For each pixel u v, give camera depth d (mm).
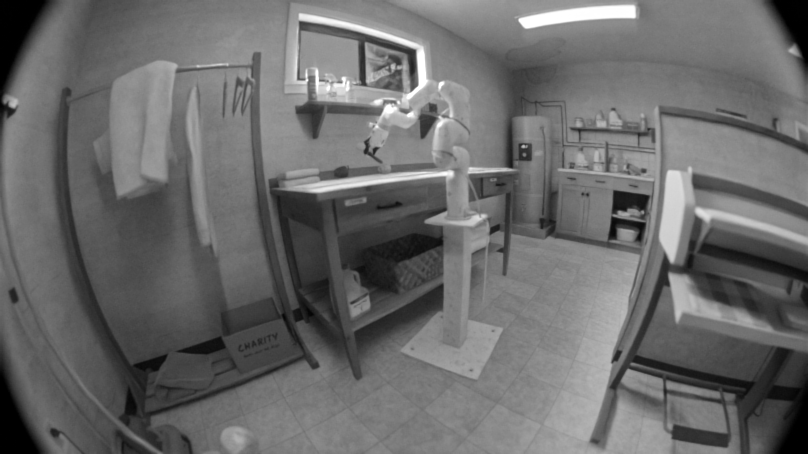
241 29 885
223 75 919
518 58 2609
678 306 384
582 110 2549
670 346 630
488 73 2637
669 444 319
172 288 918
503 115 3016
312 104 1149
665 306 664
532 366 1025
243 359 933
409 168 1971
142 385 586
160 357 832
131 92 438
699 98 1205
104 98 430
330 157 1510
